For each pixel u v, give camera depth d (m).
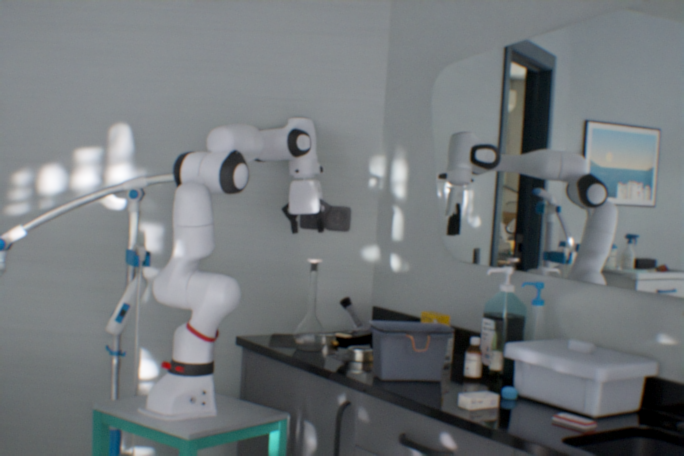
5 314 3.543
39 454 3.584
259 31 3.484
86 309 3.547
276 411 2.960
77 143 3.502
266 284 3.551
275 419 2.915
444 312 3.246
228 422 2.802
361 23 3.488
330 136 3.516
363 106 3.510
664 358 2.539
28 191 3.512
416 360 2.746
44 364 3.559
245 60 3.491
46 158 3.504
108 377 3.567
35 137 3.498
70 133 3.499
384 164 3.508
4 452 3.582
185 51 3.485
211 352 2.894
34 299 3.541
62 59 3.479
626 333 2.644
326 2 3.480
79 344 3.556
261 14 3.480
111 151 3.507
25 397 3.567
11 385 3.563
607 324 2.698
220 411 2.915
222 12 3.477
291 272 3.549
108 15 3.470
